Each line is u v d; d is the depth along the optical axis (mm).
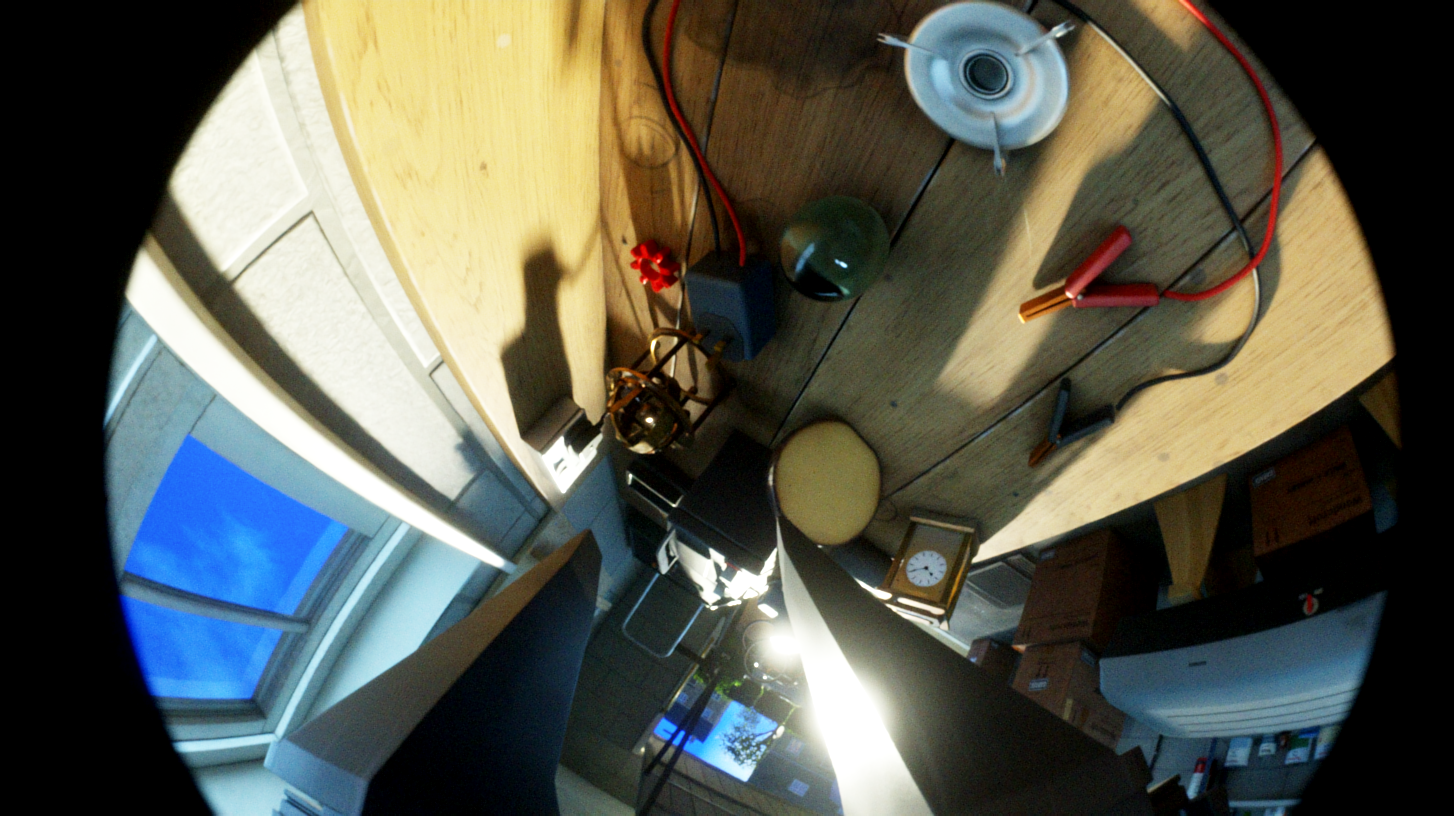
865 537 626
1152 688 782
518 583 75
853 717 52
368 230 204
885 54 162
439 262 245
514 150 235
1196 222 128
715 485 539
